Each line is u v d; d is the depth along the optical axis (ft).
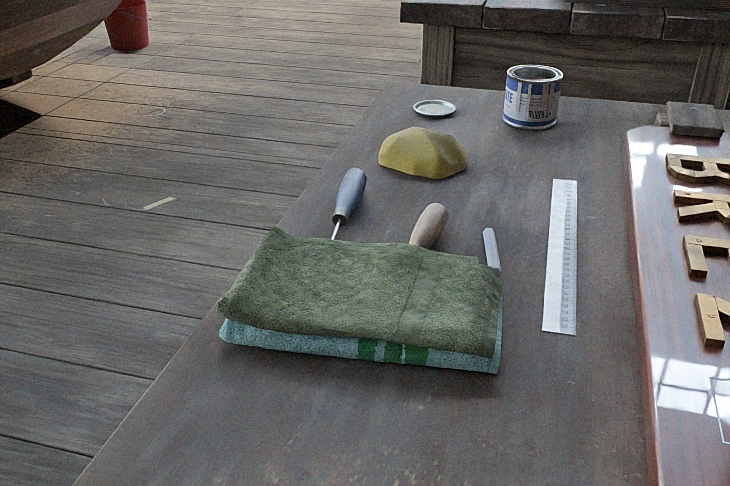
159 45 13.947
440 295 1.923
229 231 7.595
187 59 13.116
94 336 6.051
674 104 3.069
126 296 6.559
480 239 2.359
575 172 2.804
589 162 2.886
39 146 9.620
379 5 16.887
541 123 3.179
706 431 1.490
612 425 1.631
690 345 1.735
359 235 2.386
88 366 5.739
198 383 1.760
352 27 15.094
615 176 2.771
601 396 1.714
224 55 13.326
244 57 13.206
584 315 1.994
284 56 13.249
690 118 2.924
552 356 1.842
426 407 1.684
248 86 11.755
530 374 1.783
